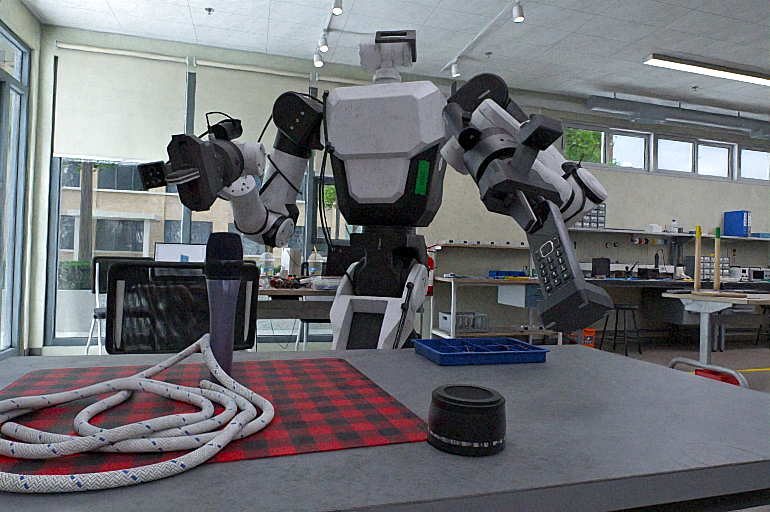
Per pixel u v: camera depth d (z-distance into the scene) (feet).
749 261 20.108
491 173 2.280
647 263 18.892
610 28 12.756
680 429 1.577
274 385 1.972
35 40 13.043
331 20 12.780
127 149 13.870
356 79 15.769
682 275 18.129
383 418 1.596
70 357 2.402
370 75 15.897
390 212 3.381
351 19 12.699
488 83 3.247
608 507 1.190
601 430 1.550
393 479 1.161
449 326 15.142
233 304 1.905
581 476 1.204
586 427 1.575
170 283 4.874
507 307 17.223
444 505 1.072
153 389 1.716
